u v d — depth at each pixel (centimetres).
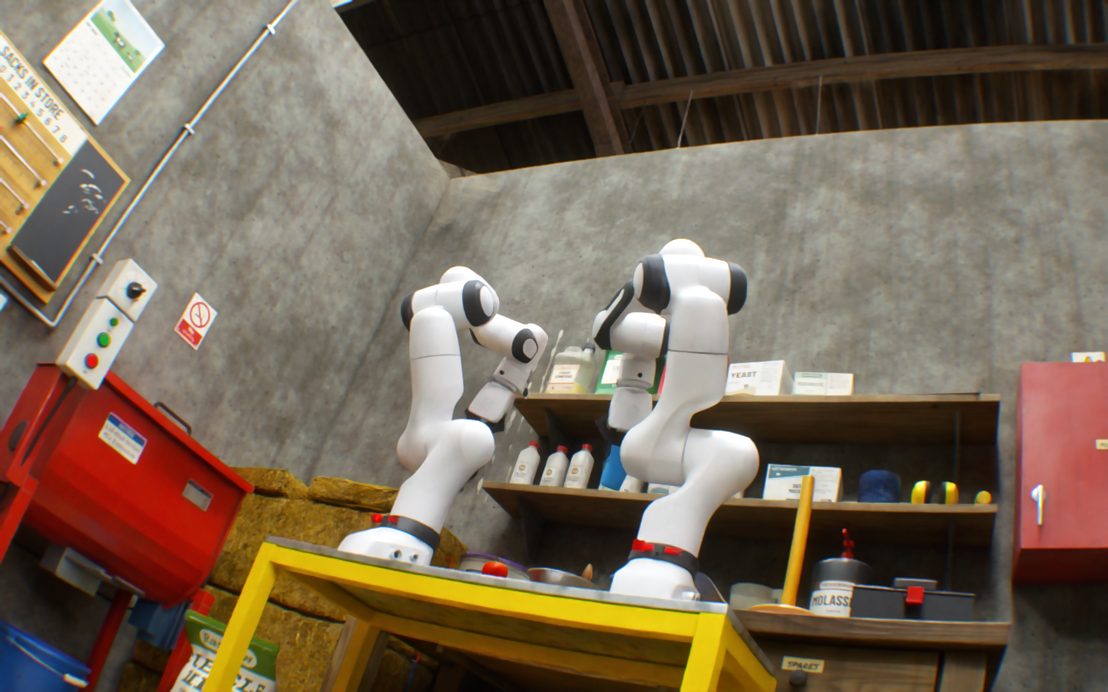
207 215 273.9
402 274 370.3
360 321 345.5
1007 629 122.4
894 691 129.5
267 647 182.1
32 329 212.5
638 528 239.6
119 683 227.2
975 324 230.1
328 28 325.4
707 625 106.0
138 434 195.7
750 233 294.7
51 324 216.3
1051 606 170.3
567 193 355.0
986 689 147.4
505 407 223.1
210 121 273.4
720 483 138.6
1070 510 161.7
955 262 246.8
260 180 295.9
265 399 297.8
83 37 222.5
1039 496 163.7
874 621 135.9
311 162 319.6
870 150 293.7
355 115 342.1
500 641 158.3
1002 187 255.1
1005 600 177.8
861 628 136.3
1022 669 164.7
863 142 297.9
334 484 238.7
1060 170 247.1
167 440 204.0
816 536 210.4
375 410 322.7
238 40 282.7
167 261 258.8
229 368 282.8
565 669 161.6
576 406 254.1
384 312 359.2
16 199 204.5
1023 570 171.3
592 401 248.6
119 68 236.6
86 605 222.8
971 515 177.4
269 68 297.5
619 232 325.2
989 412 192.9
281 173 305.3
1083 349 206.6
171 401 259.6
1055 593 171.7
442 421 177.9
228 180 282.1
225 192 281.0
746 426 234.6
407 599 155.3
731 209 306.4
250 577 150.1
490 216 368.6
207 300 274.4
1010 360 217.2
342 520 229.2
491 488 246.4
